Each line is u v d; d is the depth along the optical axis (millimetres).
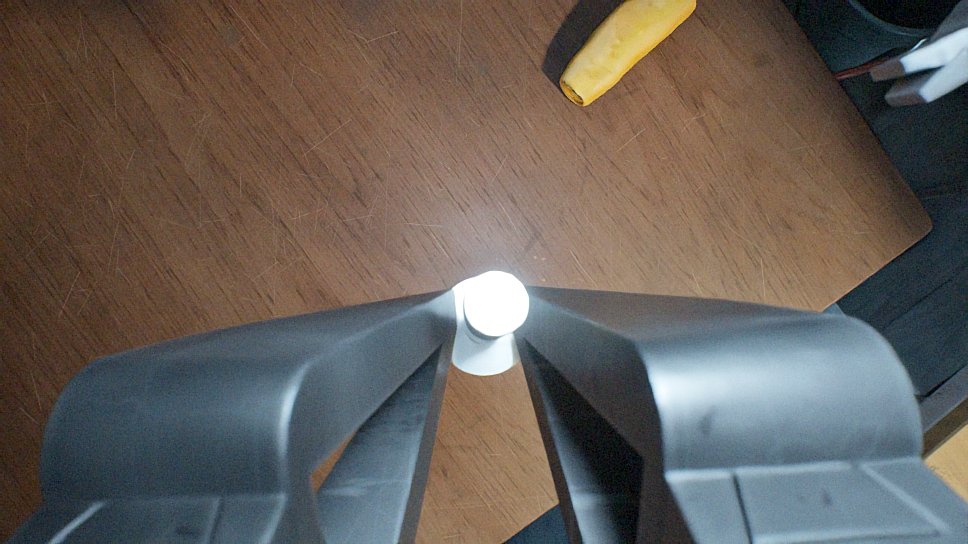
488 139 340
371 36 338
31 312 335
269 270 338
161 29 335
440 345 97
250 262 337
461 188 340
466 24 339
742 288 344
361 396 52
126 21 335
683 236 343
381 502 70
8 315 334
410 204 339
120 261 336
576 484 70
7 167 334
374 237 339
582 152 341
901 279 1099
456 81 340
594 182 342
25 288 334
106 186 335
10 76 333
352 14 338
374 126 339
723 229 344
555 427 79
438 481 341
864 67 973
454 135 340
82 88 334
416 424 81
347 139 338
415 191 339
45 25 334
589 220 342
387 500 70
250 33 337
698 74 343
